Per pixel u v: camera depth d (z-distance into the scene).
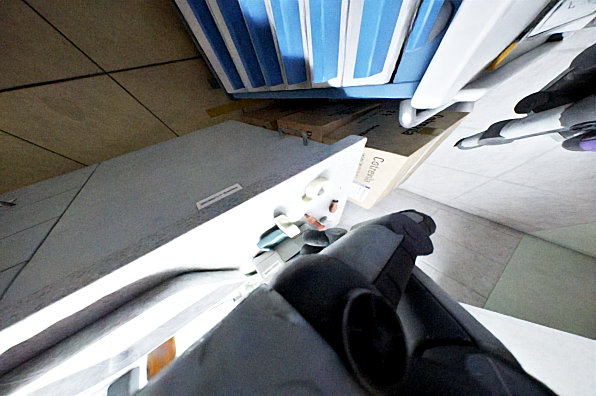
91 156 0.560
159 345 0.260
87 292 0.126
